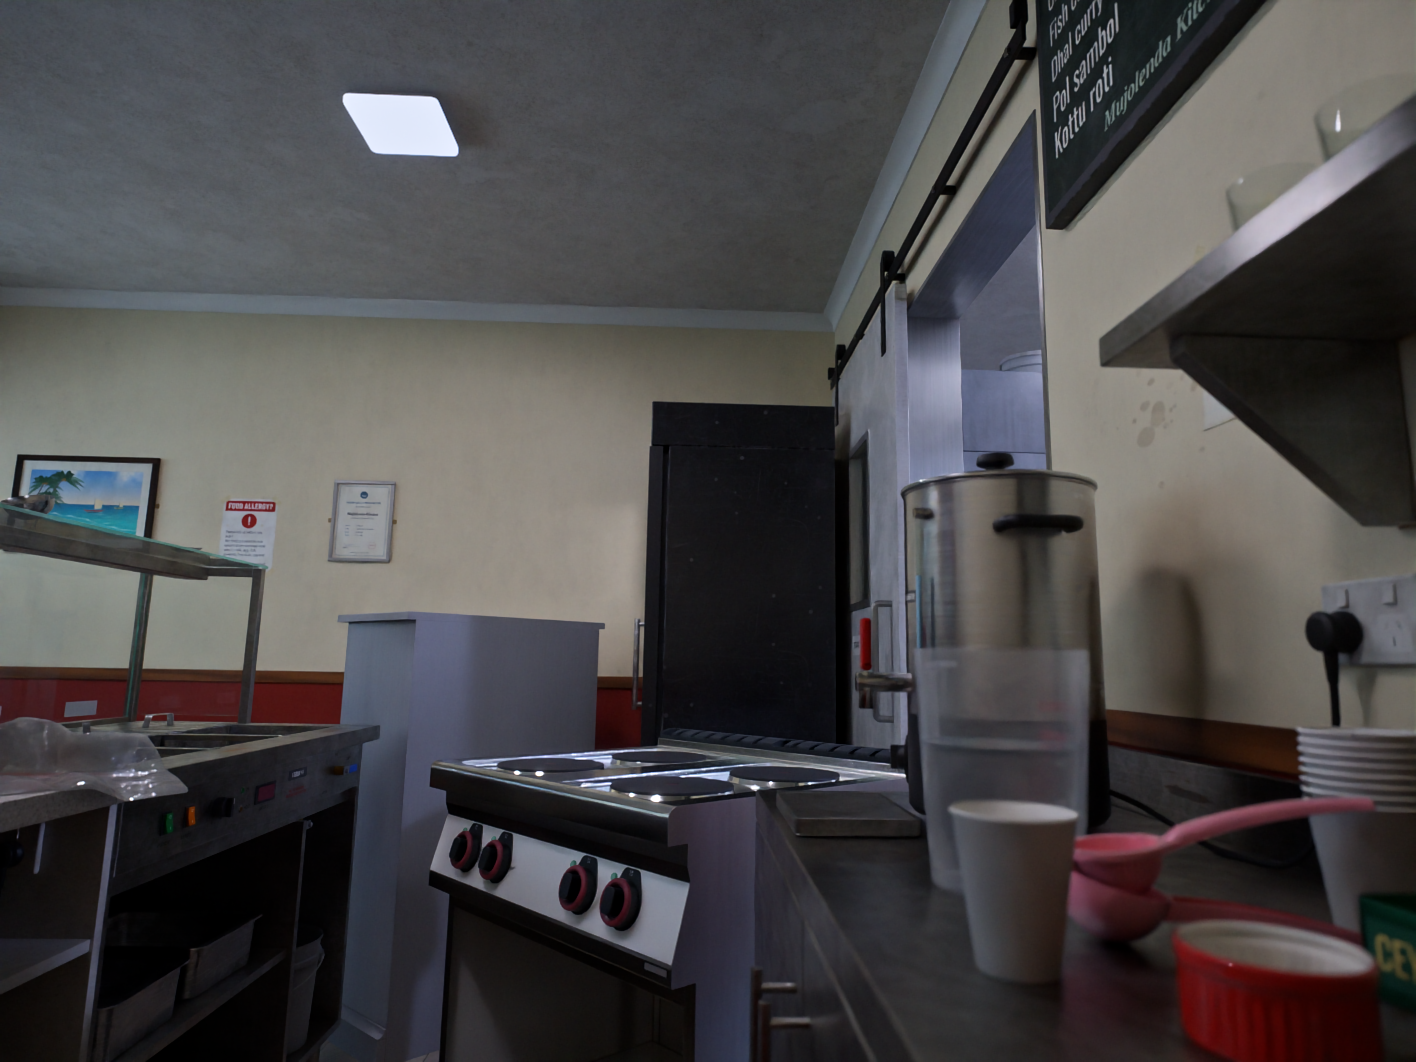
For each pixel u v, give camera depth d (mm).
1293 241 595
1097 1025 464
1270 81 947
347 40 2104
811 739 2808
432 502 3541
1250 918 584
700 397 3658
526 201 2826
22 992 1321
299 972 2149
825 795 1139
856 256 3131
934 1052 428
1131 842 637
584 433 3613
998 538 1013
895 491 2344
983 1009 483
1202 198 1068
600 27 2046
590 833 1540
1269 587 929
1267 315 718
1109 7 1252
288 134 2486
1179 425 1106
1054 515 973
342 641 3439
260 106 2362
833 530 2920
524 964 2015
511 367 3645
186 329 3613
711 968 1364
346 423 3578
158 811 1504
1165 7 1103
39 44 2136
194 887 2059
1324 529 852
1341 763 616
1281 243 598
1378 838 600
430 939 2504
